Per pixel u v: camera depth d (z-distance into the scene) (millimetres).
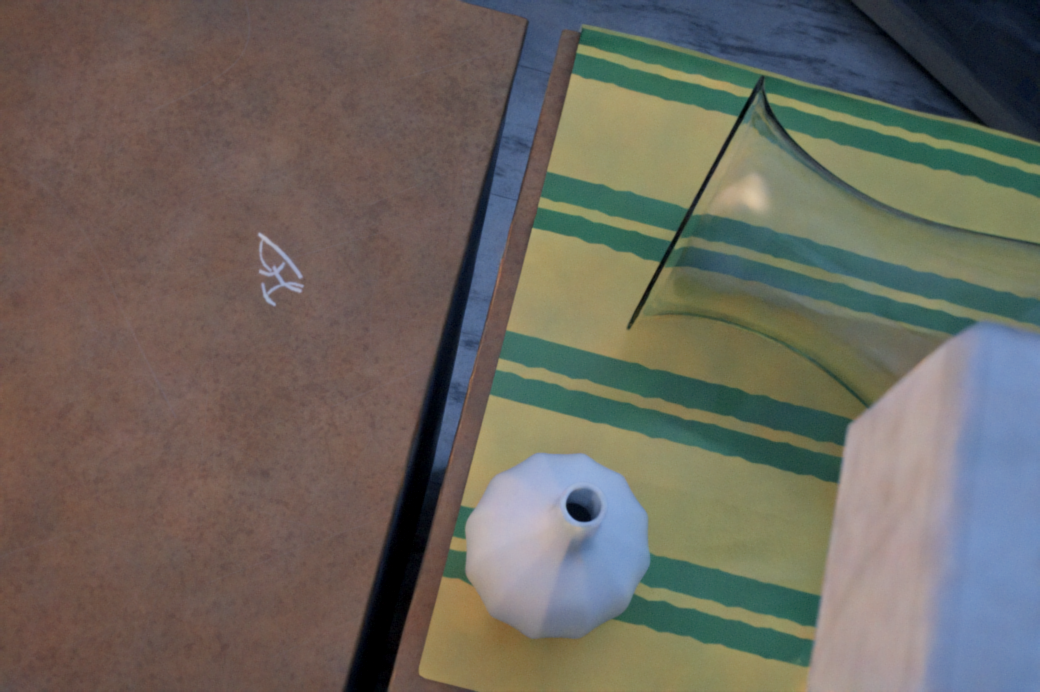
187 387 733
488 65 820
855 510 94
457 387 1699
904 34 1892
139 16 803
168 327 743
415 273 770
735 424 762
